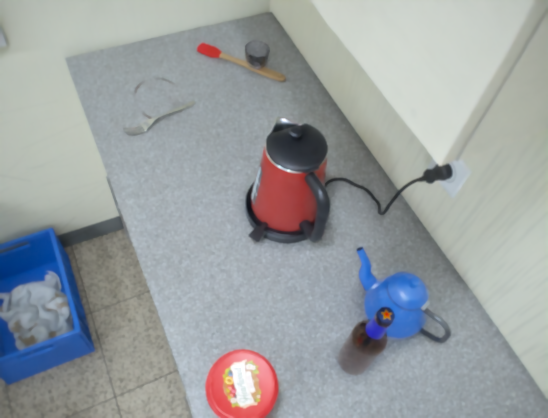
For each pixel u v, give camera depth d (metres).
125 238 2.039
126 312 1.869
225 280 0.992
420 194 1.078
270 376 0.787
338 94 1.267
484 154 0.866
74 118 1.498
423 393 0.902
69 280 1.762
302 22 1.323
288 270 1.014
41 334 1.741
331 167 1.171
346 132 1.236
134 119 1.204
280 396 0.879
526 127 0.486
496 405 0.899
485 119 0.432
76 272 1.942
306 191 0.936
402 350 0.942
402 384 0.908
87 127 1.547
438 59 0.429
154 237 1.033
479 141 0.464
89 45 1.325
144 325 1.848
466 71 0.404
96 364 1.759
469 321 0.985
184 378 0.884
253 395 0.770
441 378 0.919
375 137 1.170
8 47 1.230
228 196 1.103
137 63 1.310
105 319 1.849
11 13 1.166
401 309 0.883
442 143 0.459
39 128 1.471
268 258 1.026
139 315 1.867
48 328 1.771
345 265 1.031
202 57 1.343
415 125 0.487
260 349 0.922
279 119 0.957
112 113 1.209
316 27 1.262
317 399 0.882
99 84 1.258
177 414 1.690
